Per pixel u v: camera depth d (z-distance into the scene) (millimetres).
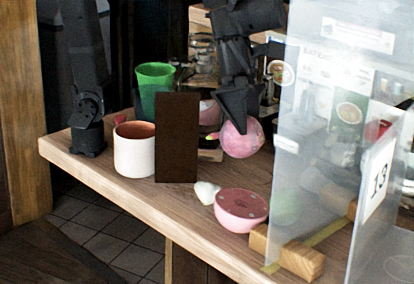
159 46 3924
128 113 1369
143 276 2273
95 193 2760
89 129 1162
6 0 2146
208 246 961
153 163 1117
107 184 1115
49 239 2450
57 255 2363
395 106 1121
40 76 2346
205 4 987
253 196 1005
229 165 1179
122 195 1090
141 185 1103
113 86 1161
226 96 992
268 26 987
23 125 2367
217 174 1147
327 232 996
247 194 1009
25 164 2435
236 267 927
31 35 2260
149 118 1350
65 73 2954
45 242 2432
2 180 2385
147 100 1322
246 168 1171
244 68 1001
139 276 2272
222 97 994
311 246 962
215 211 973
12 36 2208
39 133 2432
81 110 1134
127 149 1091
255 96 1070
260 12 974
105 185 1120
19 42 2236
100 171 1141
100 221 2571
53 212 2616
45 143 1237
